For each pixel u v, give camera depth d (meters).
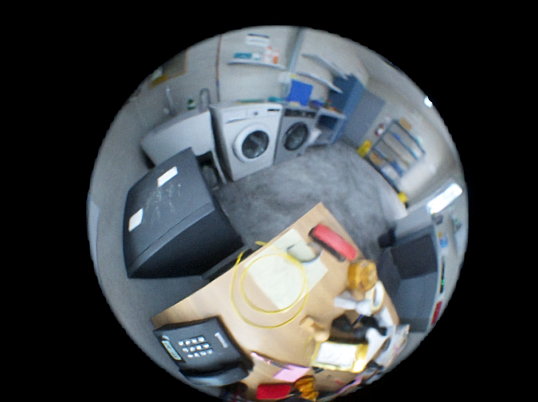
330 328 0.180
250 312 0.186
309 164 1.644
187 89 0.336
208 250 0.388
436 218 0.535
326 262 0.267
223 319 0.164
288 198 1.254
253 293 0.208
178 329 0.090
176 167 0.280
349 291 0.234
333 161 1.881
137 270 0.119
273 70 0.566
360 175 1.914
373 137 2.056
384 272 0.550
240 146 0.835
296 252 0.267
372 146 2.266
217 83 0.448
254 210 1.117
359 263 0.232
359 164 2.191
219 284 0.202
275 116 0.792
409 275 0.438
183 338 0.081
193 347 0.077
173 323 0.110
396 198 2.045
